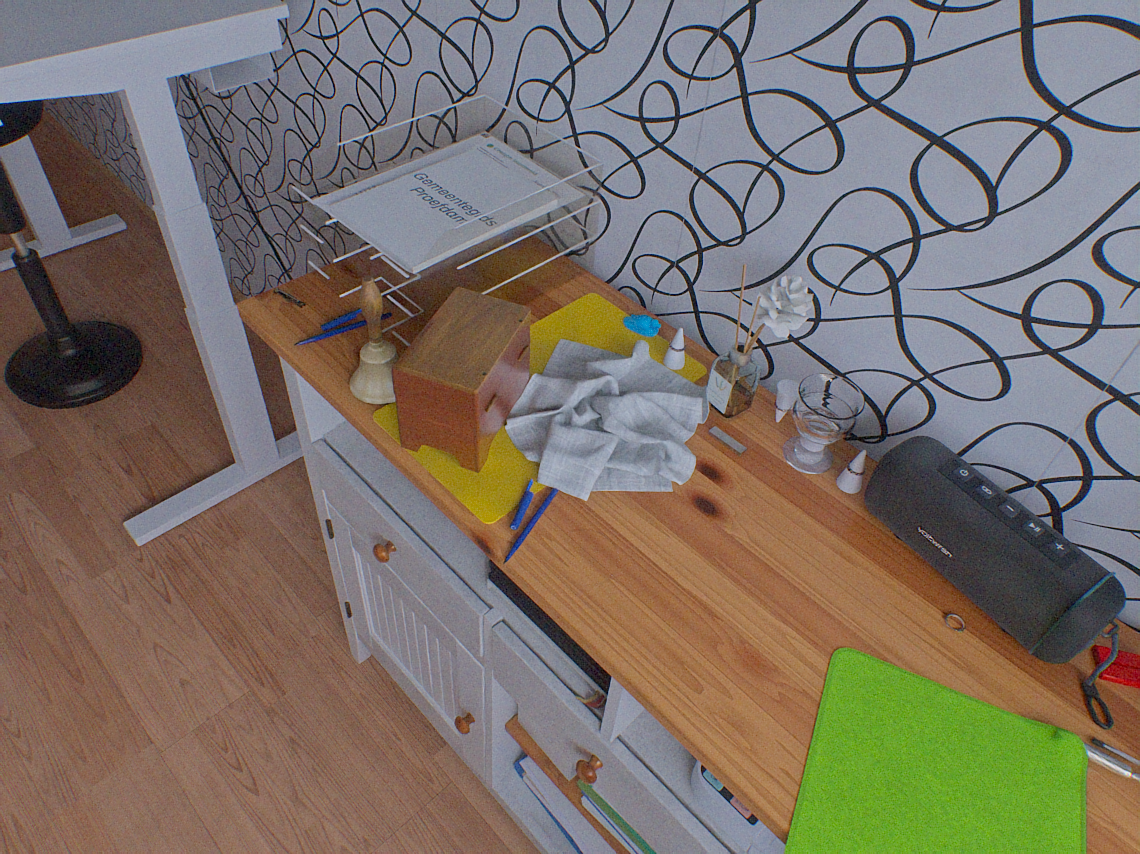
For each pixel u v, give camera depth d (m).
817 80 0.893
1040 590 0.811
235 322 1.821
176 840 1.552
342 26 1.514
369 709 1.748
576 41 1.117
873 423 1.055
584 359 1.125
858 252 0.954
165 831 1.561
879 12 0.813
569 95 1.174
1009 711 0.814
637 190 1.164
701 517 0.954
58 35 1.353
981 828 0.733
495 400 0.931
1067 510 0.917
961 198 0.840
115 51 1.358
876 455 1.076
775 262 1.048
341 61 1.572
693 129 1.043
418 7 1.328
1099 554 0.914
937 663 0.845
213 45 1.467
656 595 0.877
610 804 1.168
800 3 0.867
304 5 1.574
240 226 2.386
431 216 1.095
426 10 1.317
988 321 0.880
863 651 0.848
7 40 1.327
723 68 0.970
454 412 0.910
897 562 0.929
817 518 0.965
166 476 2.139
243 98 1.965
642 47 1.041
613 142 1.154
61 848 1.531
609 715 0.954
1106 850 0.730
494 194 1.144
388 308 1.177
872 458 1.083
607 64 1.096
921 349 0.954
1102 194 0.747
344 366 1.088
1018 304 0.849
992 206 0.821
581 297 1.222
